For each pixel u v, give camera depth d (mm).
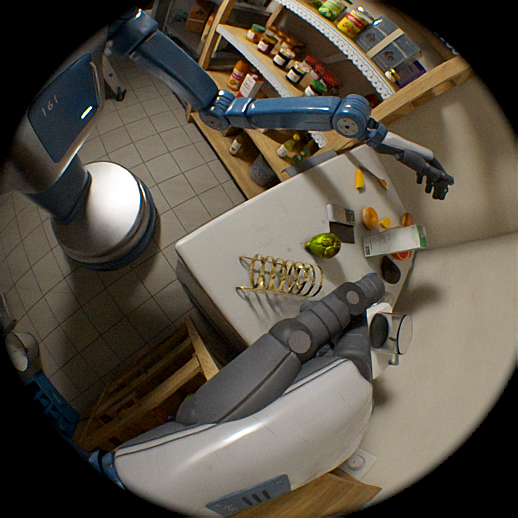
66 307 733
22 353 451
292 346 91
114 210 742
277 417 61
